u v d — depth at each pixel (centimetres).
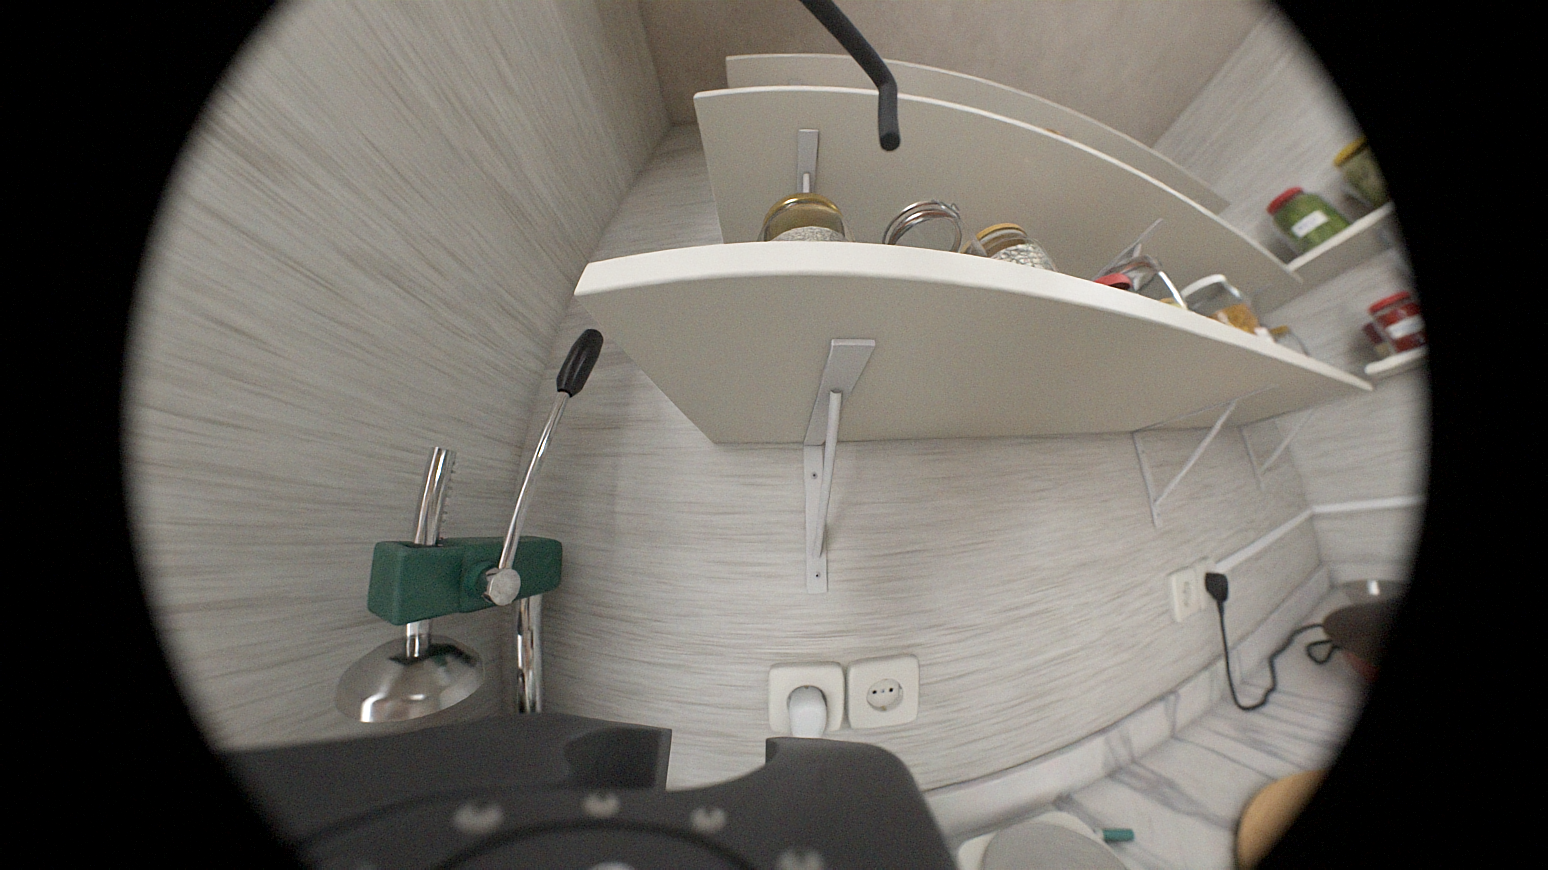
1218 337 8.3
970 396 18.9
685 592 26.9
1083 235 27.9
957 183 25.8
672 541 28.7
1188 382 13.8
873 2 37.1
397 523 15.4
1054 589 24.7
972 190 26.3
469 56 13.1
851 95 18.5
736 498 30.2
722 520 29.4
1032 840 10.3
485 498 25.9
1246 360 9.3
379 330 14.0
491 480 27.0
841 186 28.3
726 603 26.5
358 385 12.7
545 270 34.5
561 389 24.4
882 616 25.5
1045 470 29.8
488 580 14.2
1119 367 13.1
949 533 28.0
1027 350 12.5
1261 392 12.9
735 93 18.6
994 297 9.2
